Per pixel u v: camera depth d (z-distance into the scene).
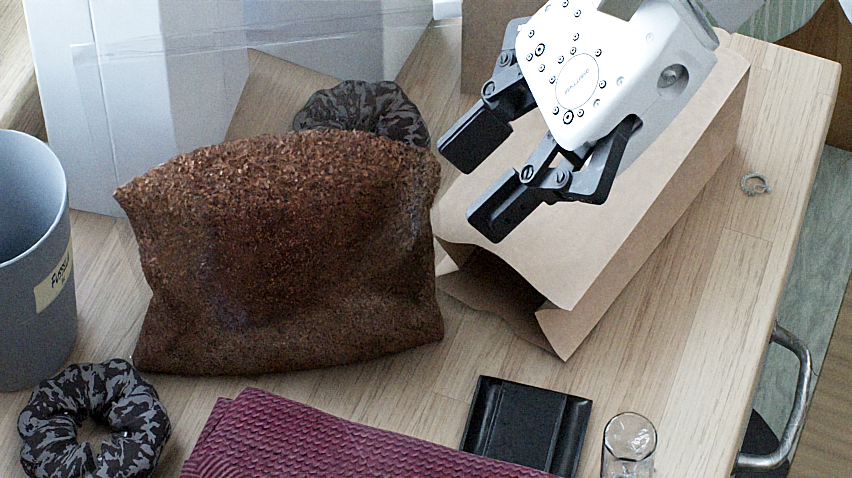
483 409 1.295
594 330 1.348
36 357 1.299
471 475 1.163
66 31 1.297
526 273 1.295
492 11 1.450
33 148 1.291
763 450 2.374
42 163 1.294
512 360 1.333
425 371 1.327
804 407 1.487
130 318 1.359
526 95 1.152
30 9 1.291
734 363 1.329
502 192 1.104
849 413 1.538
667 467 1.275
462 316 1.357
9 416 1.305
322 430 1.187
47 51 1.315
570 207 1.325
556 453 1.271
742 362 1.329
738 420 1.298
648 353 1.335
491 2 1.446
